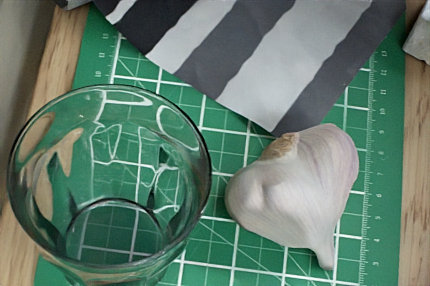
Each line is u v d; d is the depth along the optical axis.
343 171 0.451
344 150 0.449
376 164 0.506
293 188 0.442
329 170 0.447
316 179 0.448
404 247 0.491
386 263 0.485
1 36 0.503
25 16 0.550
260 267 0.484
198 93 0.522
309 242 0.462
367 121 0.515
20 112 0.582
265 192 0.445
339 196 0.453
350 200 0.498
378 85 0.524
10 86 0.544
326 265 0.476
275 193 0.442
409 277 0.485
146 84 0.524
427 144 0.513
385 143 0.510
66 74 0.529
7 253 0.490
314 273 0.483
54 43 0.537
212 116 0.516
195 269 0.484
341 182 0.452
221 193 0.499
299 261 0.485
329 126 0.459
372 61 0.530
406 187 0.503
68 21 0.543
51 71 0.530
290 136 0.463
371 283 0.481
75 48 0.536
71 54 0.534
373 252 0.487
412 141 0.514
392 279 0.481
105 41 0.534
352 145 0.454
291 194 0.442
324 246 0.470
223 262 0.485
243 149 0.509
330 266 0.476
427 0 0.517
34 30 0.581
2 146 0.550
